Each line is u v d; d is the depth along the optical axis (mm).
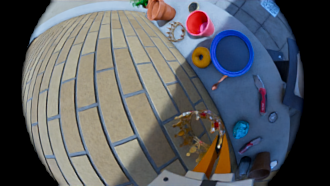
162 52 390
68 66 165
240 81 231
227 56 248
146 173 135
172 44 482
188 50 407
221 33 221
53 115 83
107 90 204
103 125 161
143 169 139
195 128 254
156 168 153
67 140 86
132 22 479
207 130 269
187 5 290
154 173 141
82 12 330
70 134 100
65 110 117
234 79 252
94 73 210
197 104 312
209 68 339
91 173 75
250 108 203
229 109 291
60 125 91
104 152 126
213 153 79
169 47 452
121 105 203
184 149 204
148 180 124
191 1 260
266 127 126
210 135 262
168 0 364
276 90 95
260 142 137
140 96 239
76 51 202
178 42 445
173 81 322
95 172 83
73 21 263
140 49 341
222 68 278
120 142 159
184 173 159
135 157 151
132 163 139
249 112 207
